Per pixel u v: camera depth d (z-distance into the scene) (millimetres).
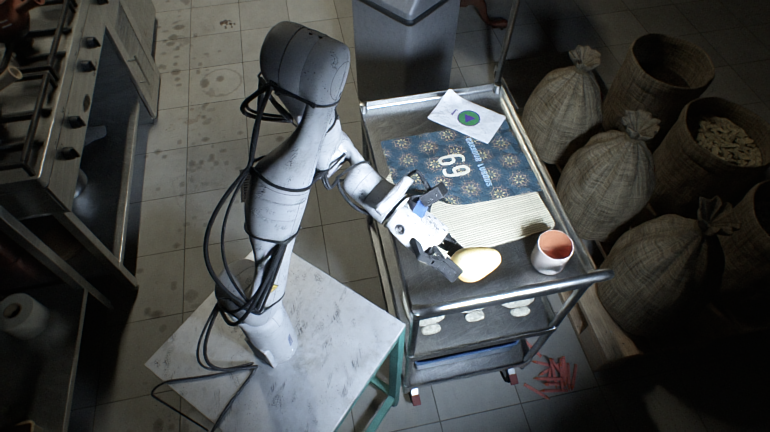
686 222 1461
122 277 1902
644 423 1707
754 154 1780
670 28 2946
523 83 2567
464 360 1634
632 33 2922
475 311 1400
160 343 1880
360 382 1058
